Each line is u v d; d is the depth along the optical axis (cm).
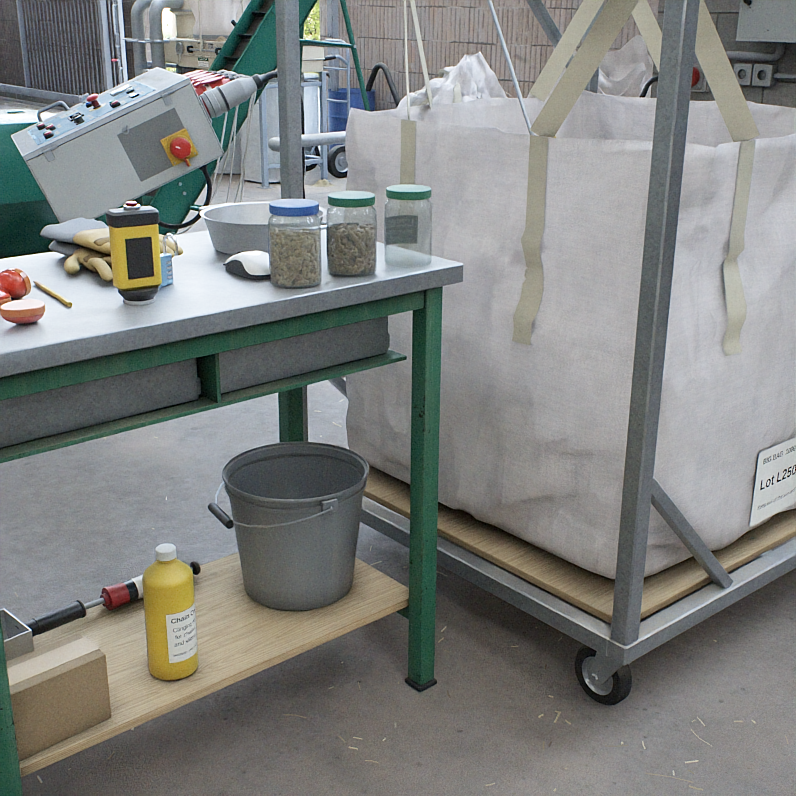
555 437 209.9
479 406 224.3
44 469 320.3
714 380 203.5
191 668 190.1
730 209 197.8
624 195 191.6
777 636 238.9
